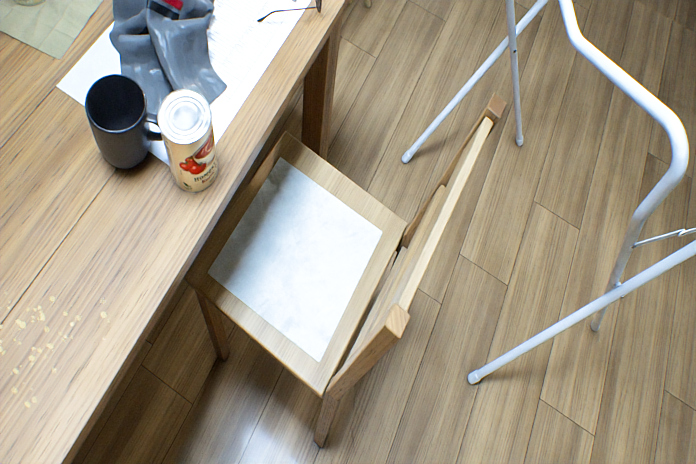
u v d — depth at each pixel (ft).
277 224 3.702
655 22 7.413
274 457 4.505
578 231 5.820
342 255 3.664
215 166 2.641
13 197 2.520
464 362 5.050
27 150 2.631
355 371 2.605
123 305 2.371
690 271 5.781
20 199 2.520
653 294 5.606
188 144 2.335
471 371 5.022
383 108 6.199
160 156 2.704
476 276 5.442
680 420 5.071
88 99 2.376
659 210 6.072
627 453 4.880
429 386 4.915
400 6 6.931
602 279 5.607
